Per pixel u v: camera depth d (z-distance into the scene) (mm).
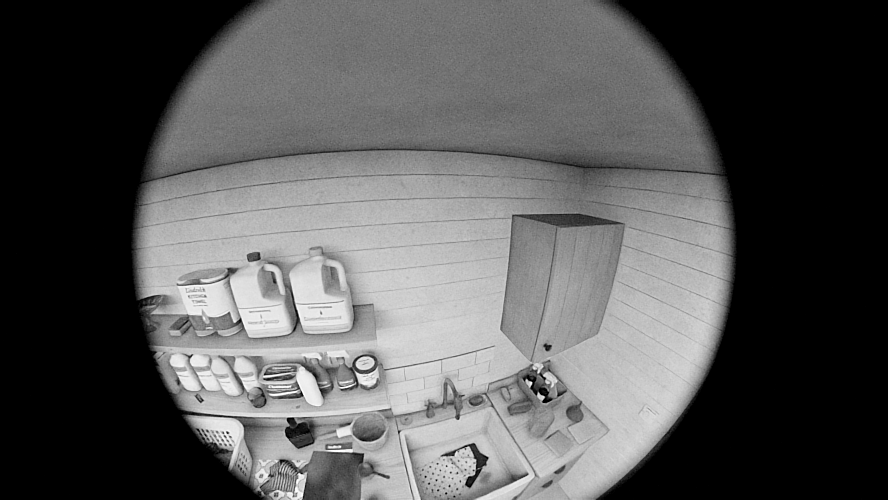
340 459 801
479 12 111
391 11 110
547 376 1075
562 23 107
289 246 758
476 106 322
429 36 143
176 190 550
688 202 561
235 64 126
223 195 630
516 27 123
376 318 936
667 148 351
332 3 93
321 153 714
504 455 966
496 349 1204
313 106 279
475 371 1185
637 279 815
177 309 638
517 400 1184
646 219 757
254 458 681
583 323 931
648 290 758
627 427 746
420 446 1081
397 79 225
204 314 547
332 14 104
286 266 771
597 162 799
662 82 134
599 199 1002
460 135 550
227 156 491
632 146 420
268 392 689
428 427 1056
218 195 622
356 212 805
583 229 763
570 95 232
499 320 1146
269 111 260
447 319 1043
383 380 894
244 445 641
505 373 1299
